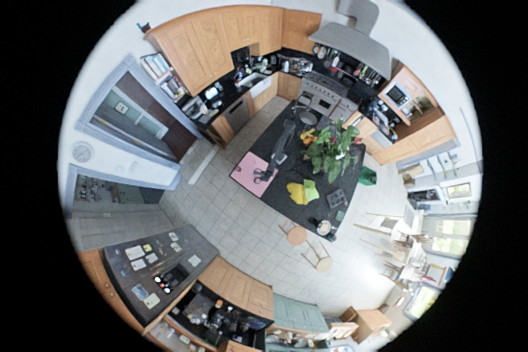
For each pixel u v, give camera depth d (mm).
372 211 1823
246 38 985
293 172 1204
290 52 1711
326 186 1153
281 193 1138
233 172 1205
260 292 1117
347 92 1629
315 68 1800
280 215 1893
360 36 563
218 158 2226
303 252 1658
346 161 755
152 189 1978
